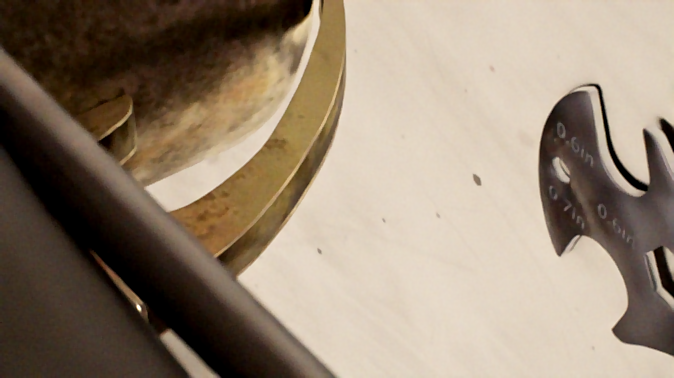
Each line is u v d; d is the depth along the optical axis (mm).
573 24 372
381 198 483
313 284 550
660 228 373
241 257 199
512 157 419
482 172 433
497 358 476
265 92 225
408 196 470
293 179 202
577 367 444
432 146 446
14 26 197
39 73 201
